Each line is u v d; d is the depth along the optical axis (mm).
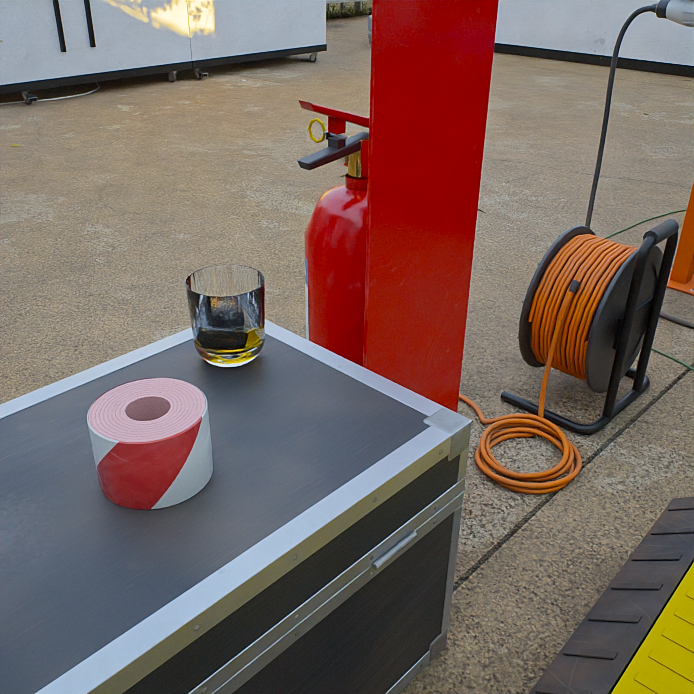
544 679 762
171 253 2007
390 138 818
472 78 890
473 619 949
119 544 589
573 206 2386
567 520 1111
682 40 4508
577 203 2413
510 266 1953
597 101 3881
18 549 583
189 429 609
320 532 609
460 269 1020
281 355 854
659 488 1177
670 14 1658
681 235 1814
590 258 1254
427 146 872
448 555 817
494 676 876
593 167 2786
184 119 3417
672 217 2304
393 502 684
